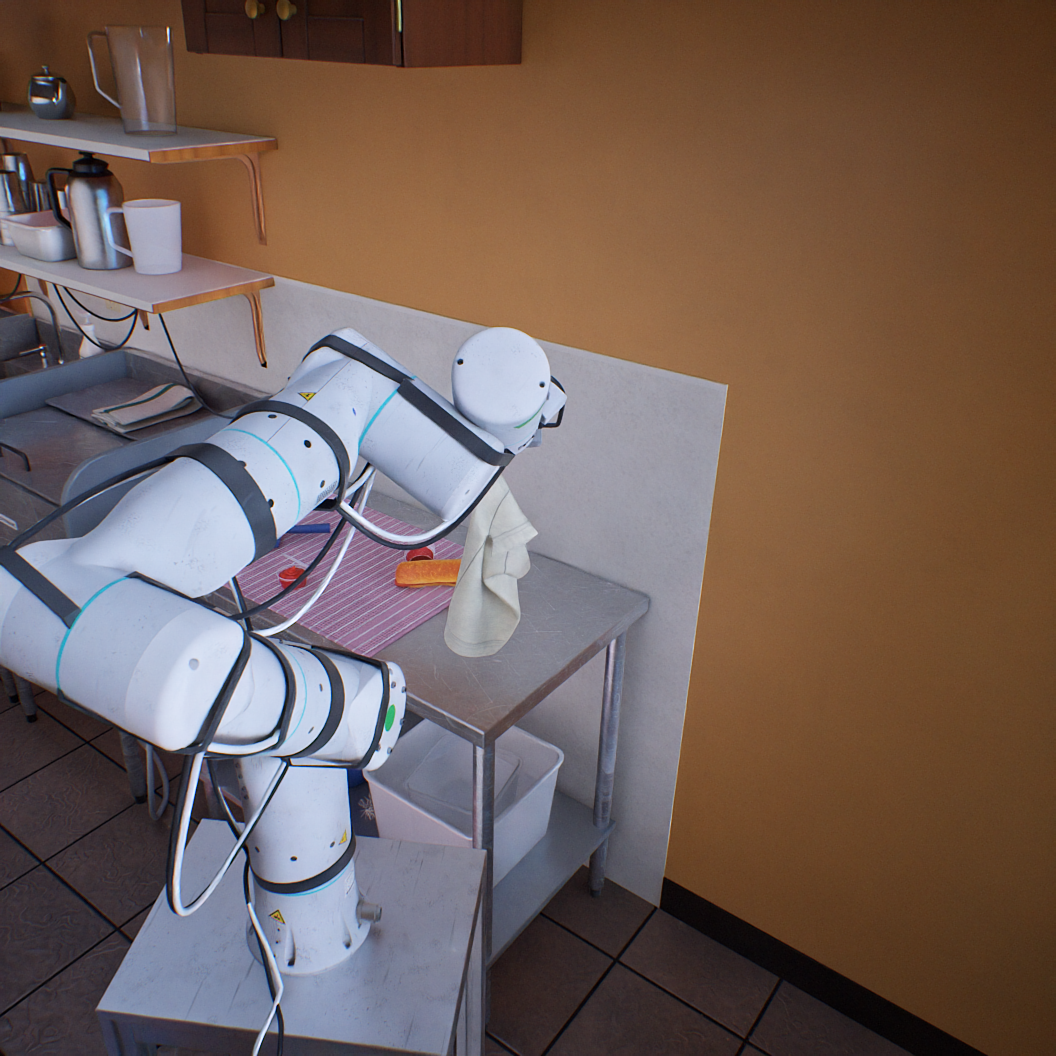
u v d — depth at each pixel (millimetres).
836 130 1387
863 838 1803
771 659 1784
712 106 1482
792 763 1840
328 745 966
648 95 1537
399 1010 1150
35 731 2697
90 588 677
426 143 1836
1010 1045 1771
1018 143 1259
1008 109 1252
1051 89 1217
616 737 2021
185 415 2449
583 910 2202
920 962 1827
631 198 1620
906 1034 1904
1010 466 1408
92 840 2350
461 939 1240
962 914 1733
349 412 902
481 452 942
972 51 1253
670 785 2052
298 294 2204
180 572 749
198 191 2291
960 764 1629
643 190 1601
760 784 1906
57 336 2767
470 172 1799
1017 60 1227
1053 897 1613
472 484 947
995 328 1354
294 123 2024
